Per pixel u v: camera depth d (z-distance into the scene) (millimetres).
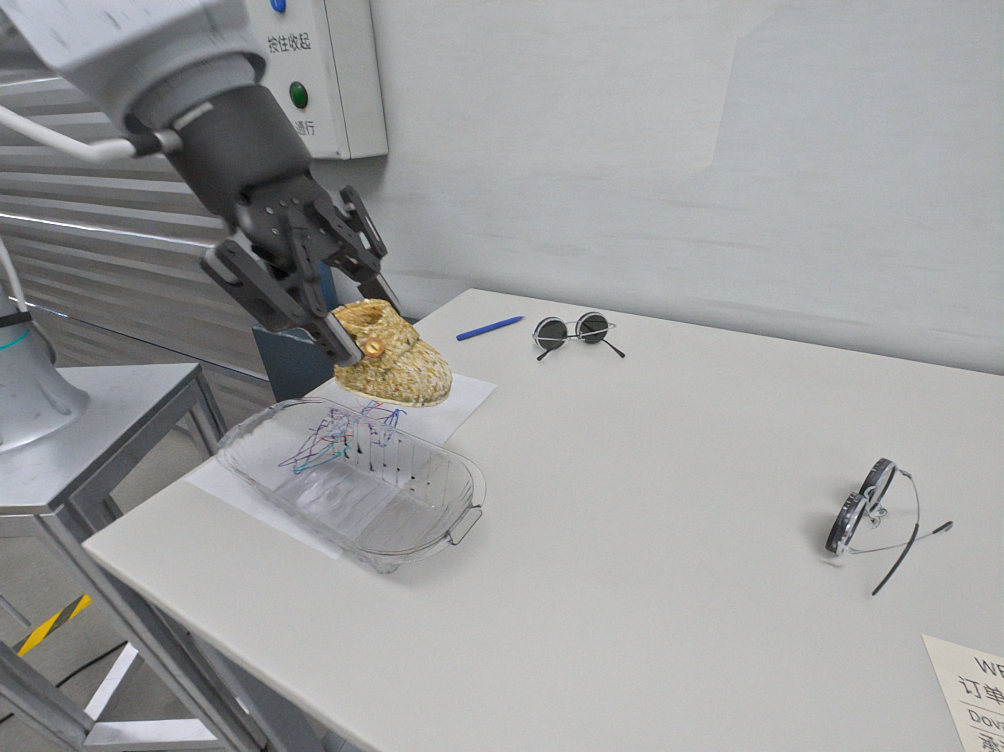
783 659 288
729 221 659
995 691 267
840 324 660
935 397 549
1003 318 571
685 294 739
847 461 451
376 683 279
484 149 769
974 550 356
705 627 307
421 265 951
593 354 656
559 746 250
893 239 584
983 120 495
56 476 491
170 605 325
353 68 728
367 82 761
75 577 520
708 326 748
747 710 263
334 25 677
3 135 1351
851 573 341
